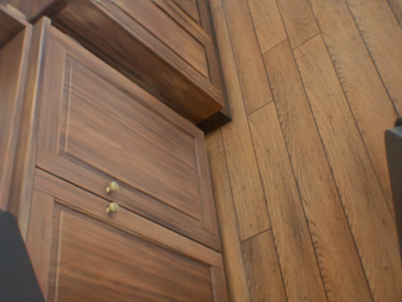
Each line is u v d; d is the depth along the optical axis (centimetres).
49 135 135.9
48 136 135.4
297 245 170.2
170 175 174.8
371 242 154.2
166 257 151.7
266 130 201.5
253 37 231.2
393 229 151.6
